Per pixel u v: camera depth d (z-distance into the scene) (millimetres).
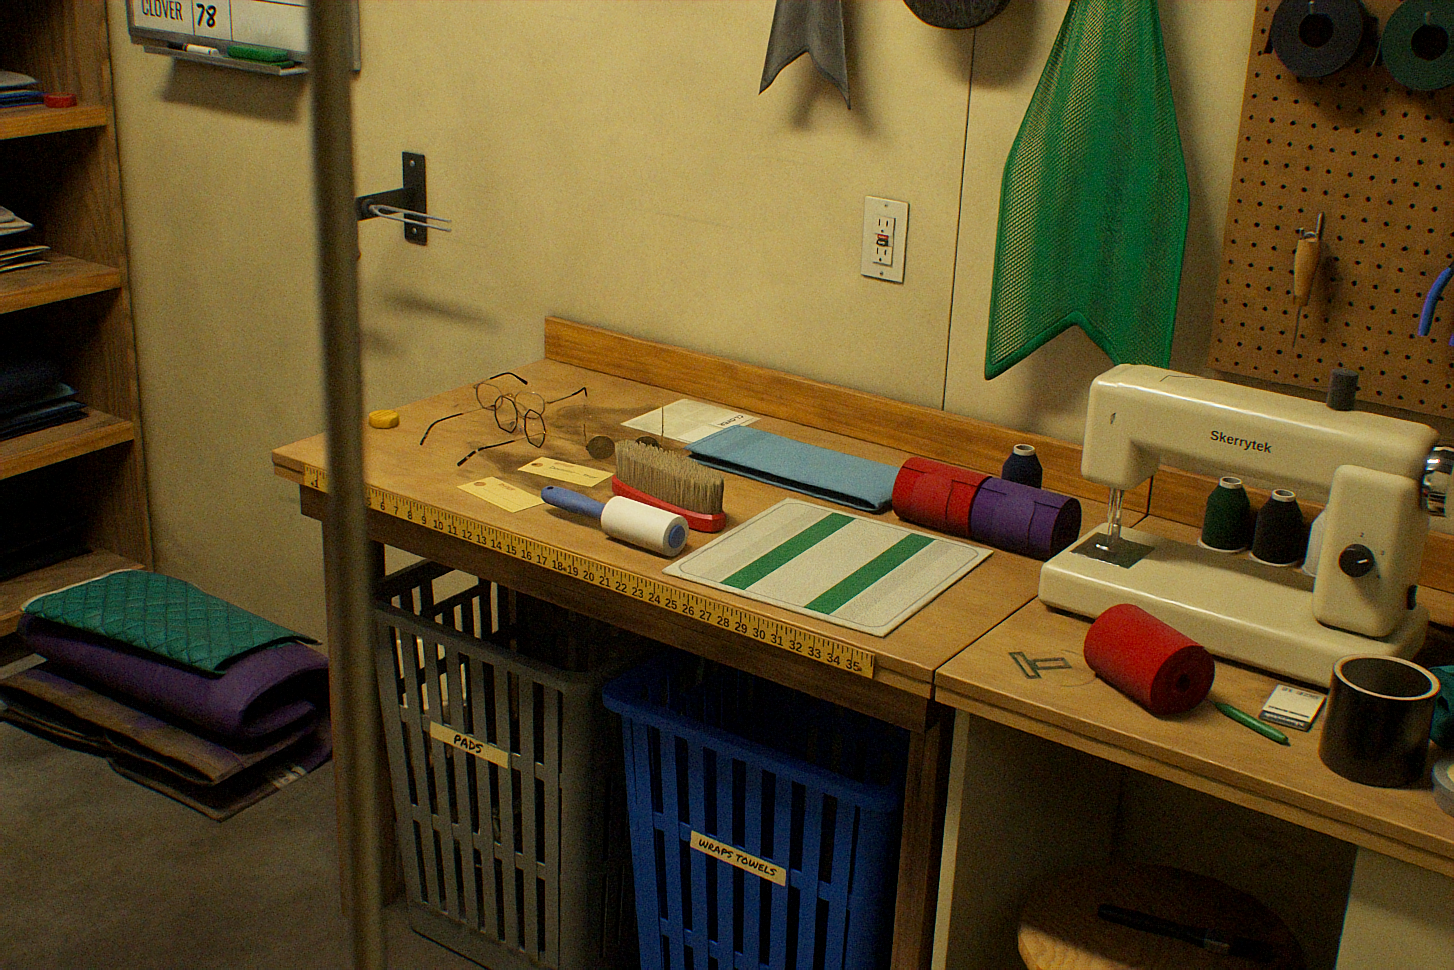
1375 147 2083
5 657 3579
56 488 3779
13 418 3556
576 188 2836
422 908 2765
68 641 3265
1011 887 2237
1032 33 2318
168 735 3148
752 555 2207
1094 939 2068
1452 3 1956
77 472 3821
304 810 3120
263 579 3593
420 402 2720
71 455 3546
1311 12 2012
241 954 2733
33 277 3458
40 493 3743
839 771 2853
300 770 3236
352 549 207
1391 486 1850
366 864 222
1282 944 2072
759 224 2651
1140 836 2560
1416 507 1857
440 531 2350
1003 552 2256
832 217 2573
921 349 2548
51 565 3752
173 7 3254
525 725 2468
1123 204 2251
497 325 3020
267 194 3266
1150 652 1851
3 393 3469
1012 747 2126
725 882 2337
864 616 2054
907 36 2424
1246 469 1948
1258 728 1832
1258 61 2134
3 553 3640
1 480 3657
